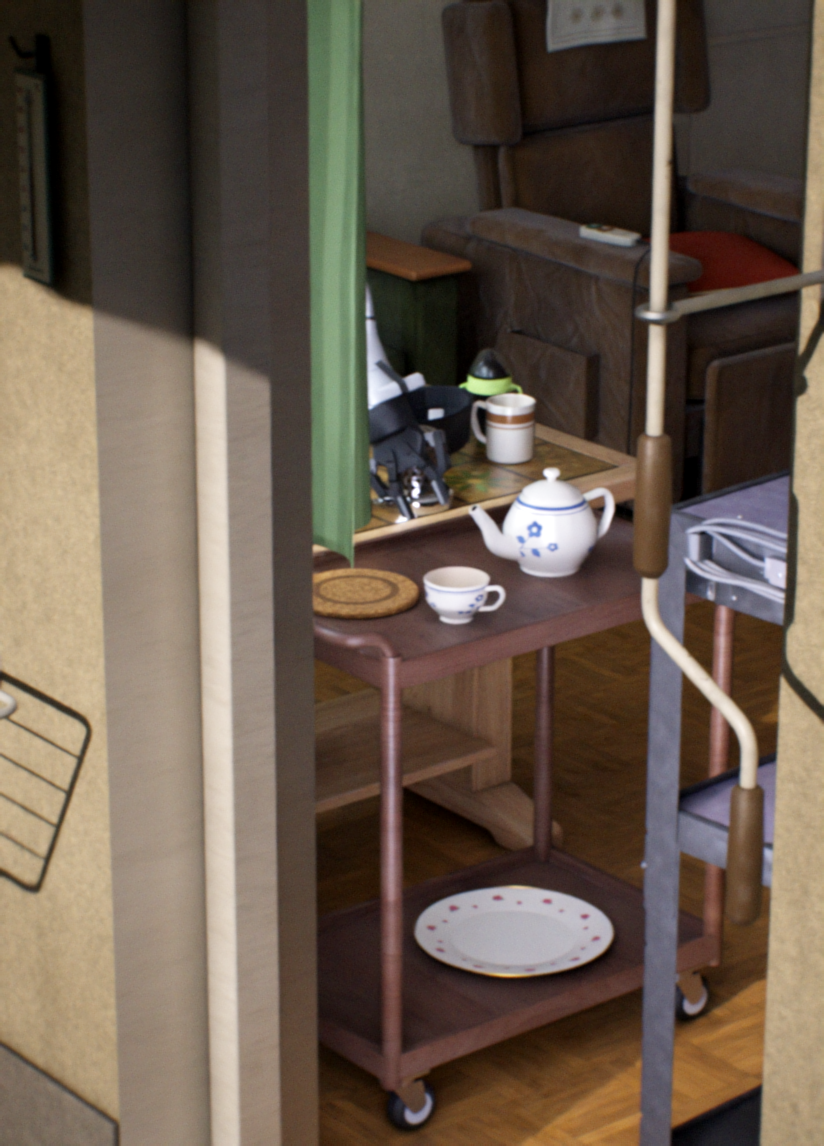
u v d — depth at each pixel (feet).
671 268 21.643
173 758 12.579
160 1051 12.947
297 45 12.027
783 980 9.569
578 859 16.603
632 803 18.467
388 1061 14.613
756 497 12.784
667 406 22.033
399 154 25.483
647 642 20.882
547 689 16.410
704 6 26.243
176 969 12.882
